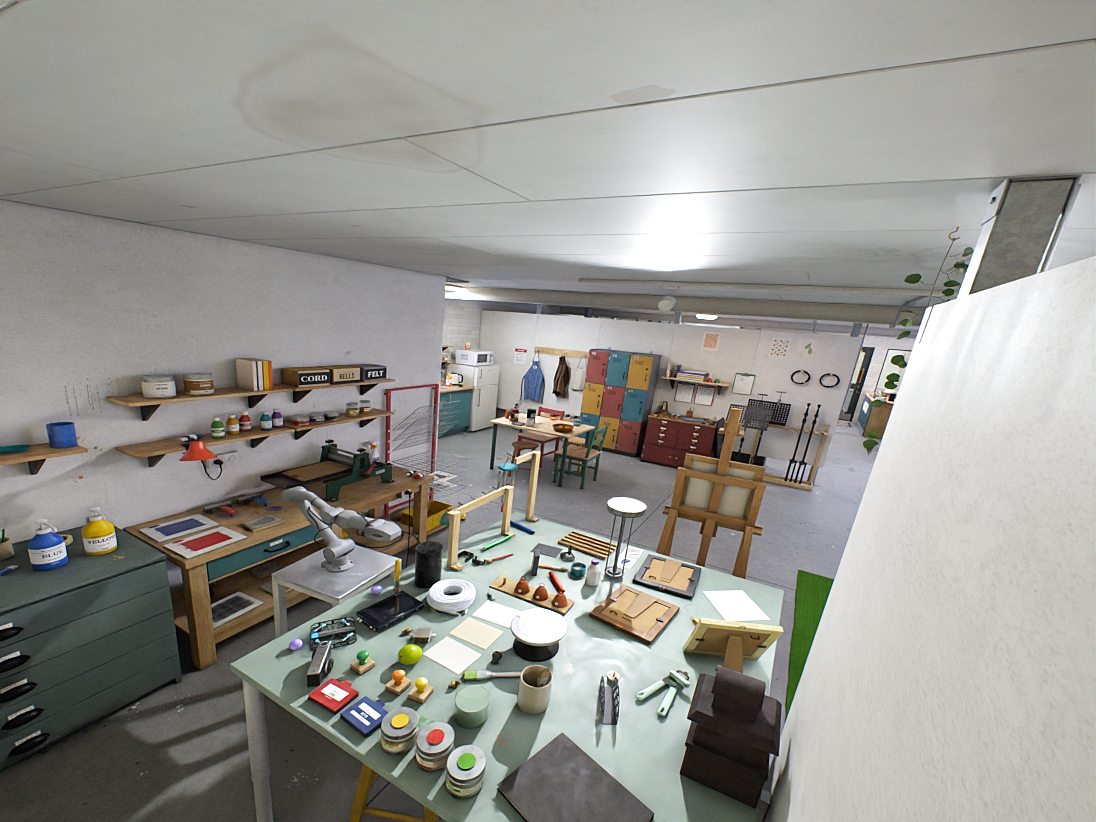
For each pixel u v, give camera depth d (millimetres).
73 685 1765
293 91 643
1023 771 277
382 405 3482
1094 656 248
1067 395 344
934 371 734
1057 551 304
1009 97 518
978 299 614
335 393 3108
